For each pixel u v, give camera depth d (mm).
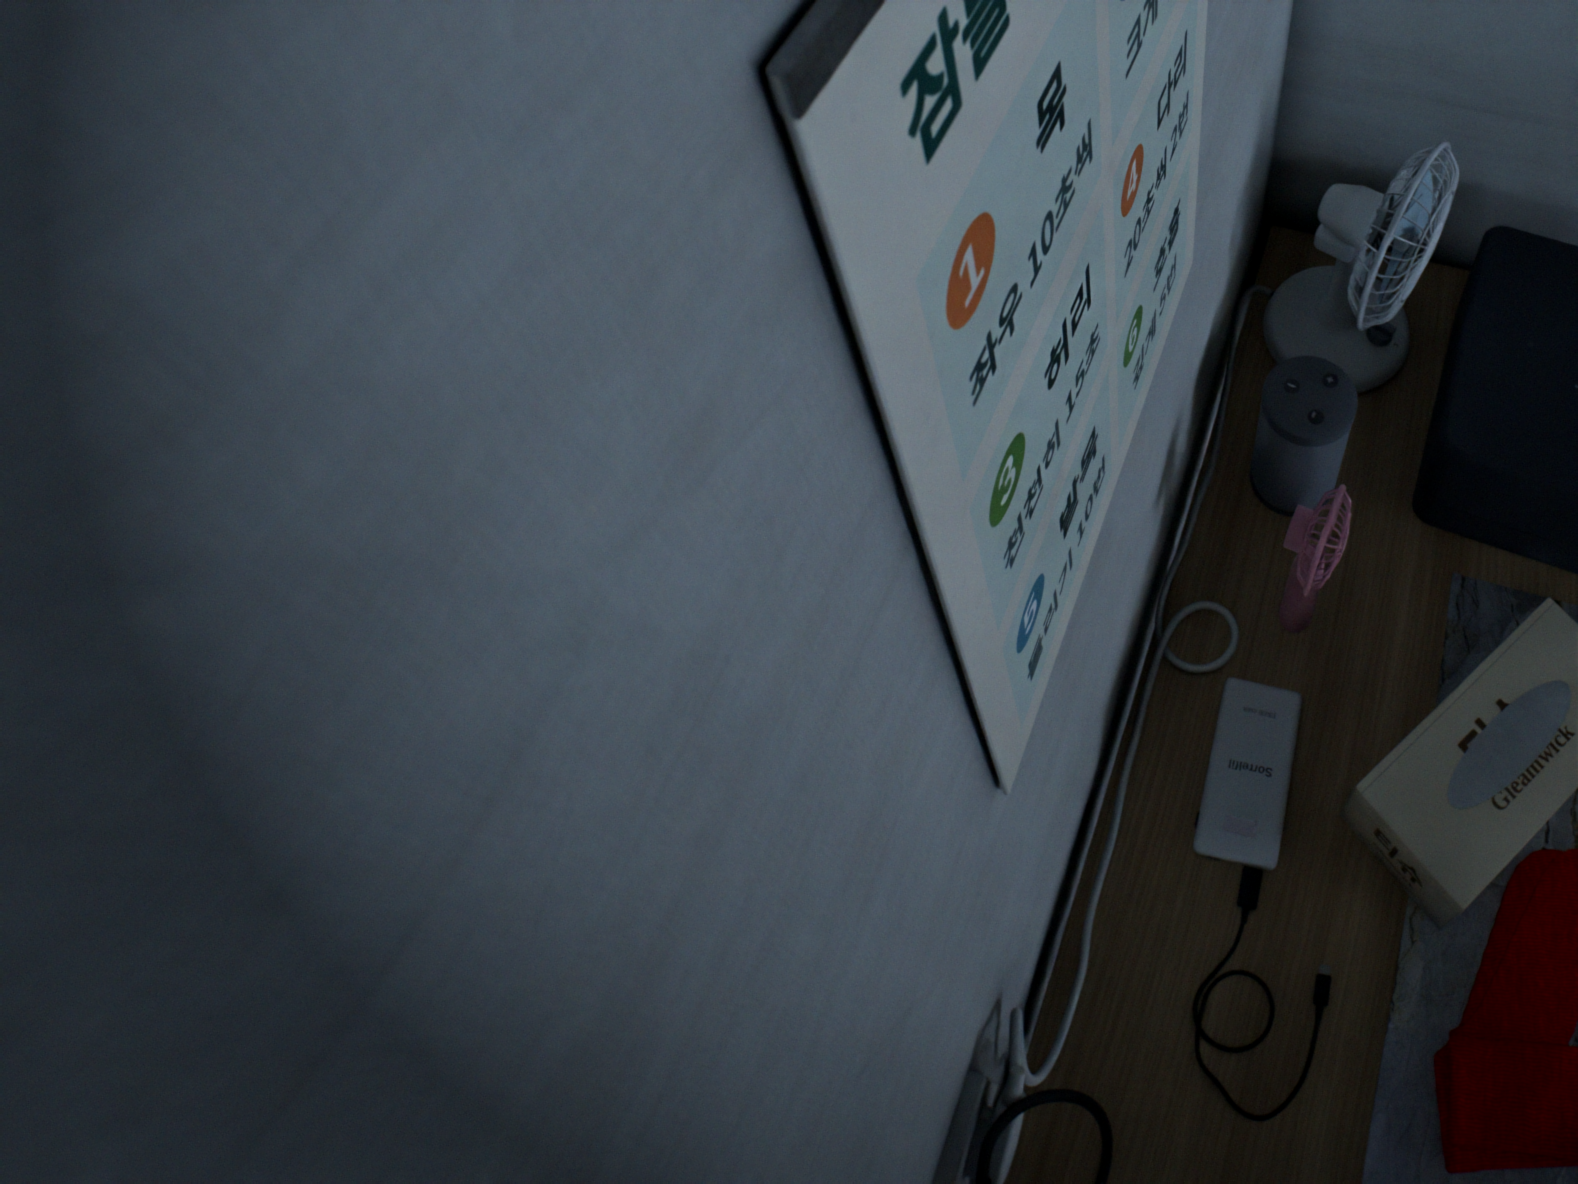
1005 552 449
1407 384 1229
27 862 116
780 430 250
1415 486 1142
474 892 175
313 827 141
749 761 271
